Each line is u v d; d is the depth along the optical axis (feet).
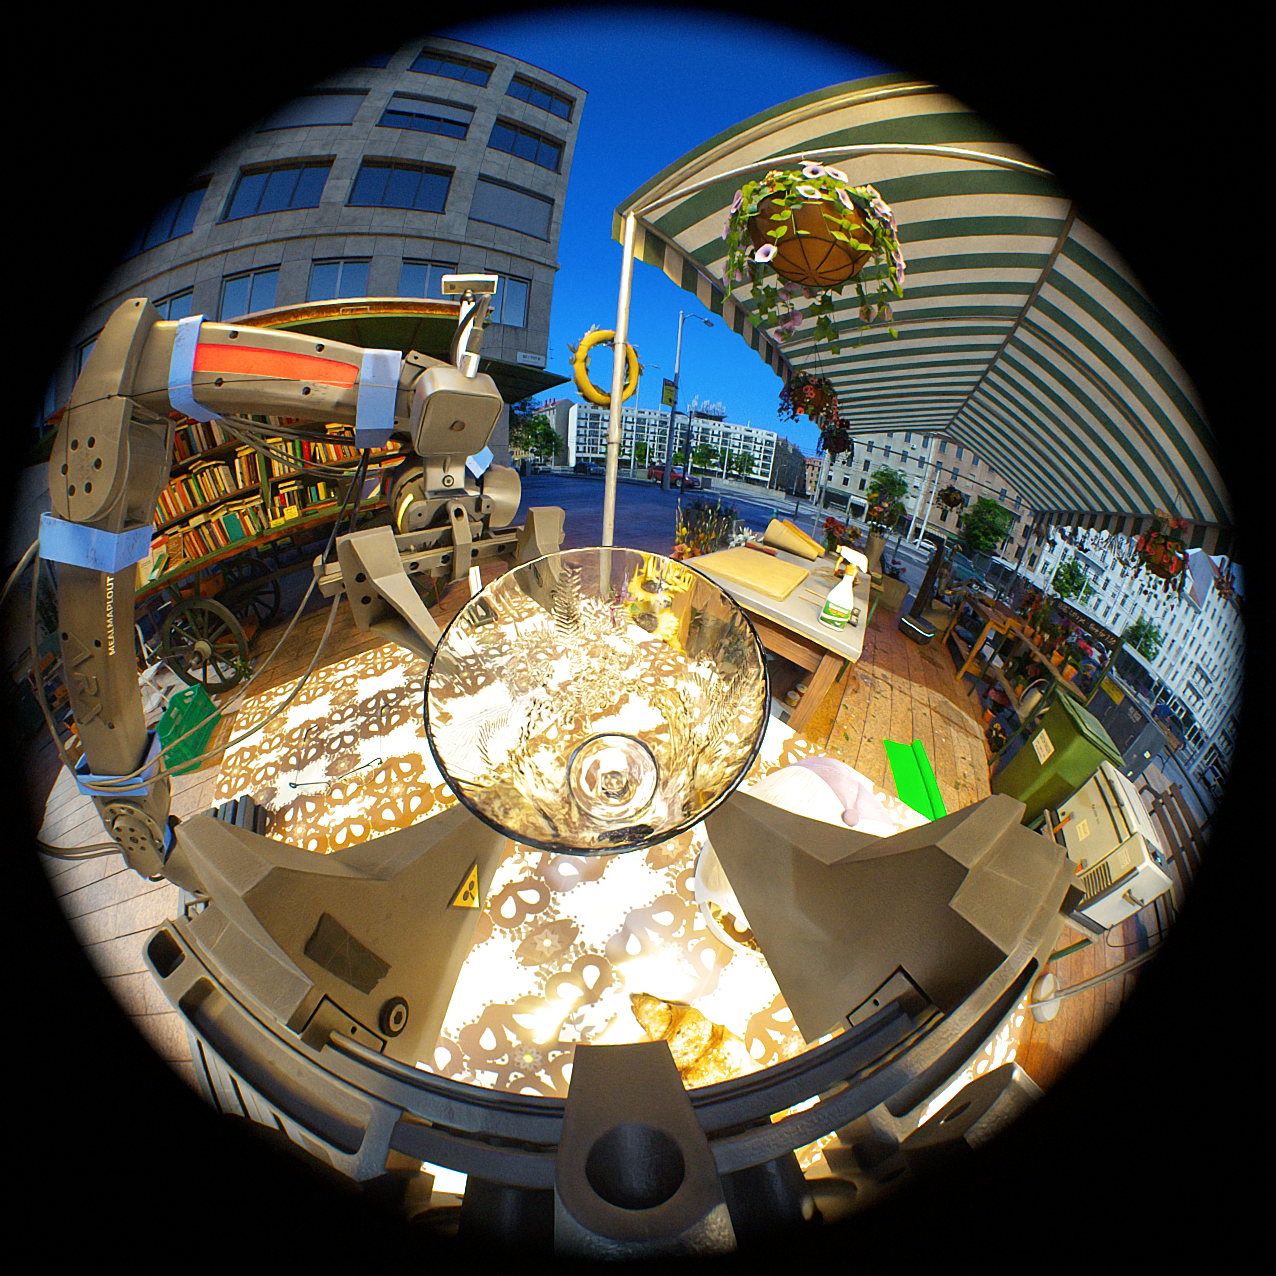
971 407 3.408
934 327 1.713
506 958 0.440
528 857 0.713
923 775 3.468
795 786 0.602
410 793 0.806
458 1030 0.233
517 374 6.671
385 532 0.345
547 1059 0.217
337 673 1.235
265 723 0.426
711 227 1.390
